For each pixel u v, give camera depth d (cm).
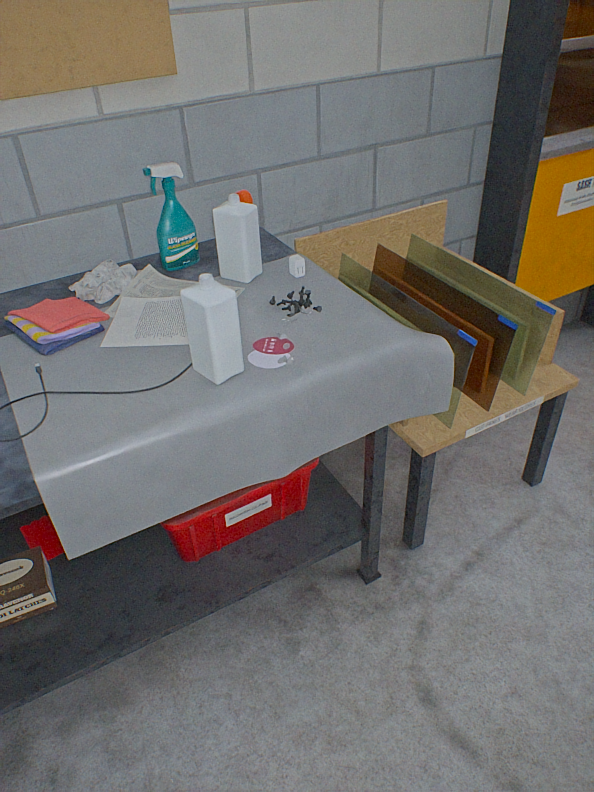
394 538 195.9
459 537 195.1
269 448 121.1
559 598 176.0
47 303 145.3
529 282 238.8
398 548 192.7
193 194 167.8
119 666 165.1
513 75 191.3
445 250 215.3
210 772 143.1
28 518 179.5
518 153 199.8
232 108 160.4
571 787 137.2
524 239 223.9
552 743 144.9
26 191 146.6
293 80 164.6
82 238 159.1
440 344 134.0
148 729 151.6
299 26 157.7
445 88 189.5
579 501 204.8
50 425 112.1
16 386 122.3
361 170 190.3
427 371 133.7
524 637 167.0
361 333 132.6
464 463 221.4
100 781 142.4
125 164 154.7
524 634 167.7
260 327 136.2
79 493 105.4
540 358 192.0
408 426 170.3
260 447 120.3
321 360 124.2
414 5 170.0
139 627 149.8
